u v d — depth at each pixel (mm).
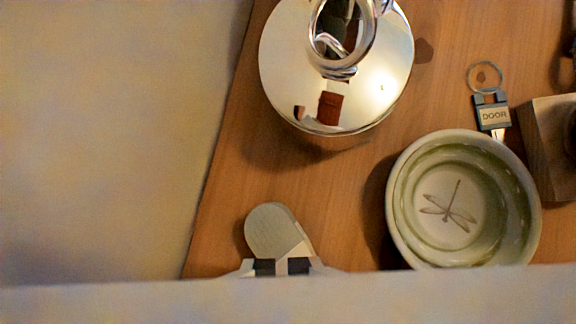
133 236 156
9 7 78
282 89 139
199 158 219
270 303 51
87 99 109
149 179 160
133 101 134
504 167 167
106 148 123
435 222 174
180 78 169
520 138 184
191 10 165
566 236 173
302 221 191
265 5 219
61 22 93
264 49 144
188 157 201
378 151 193
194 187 221
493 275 62
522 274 63
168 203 187
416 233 174
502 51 194
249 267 100
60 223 108
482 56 195
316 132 137
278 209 167
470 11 200
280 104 139
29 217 96
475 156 174
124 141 133
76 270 121
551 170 165
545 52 191
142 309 50
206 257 195
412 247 168
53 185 102
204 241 197
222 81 231
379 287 57
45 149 96
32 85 88
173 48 156
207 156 233
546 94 187
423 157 177
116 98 123
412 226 174
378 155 193
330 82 134
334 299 52
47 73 92
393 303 50
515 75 191
